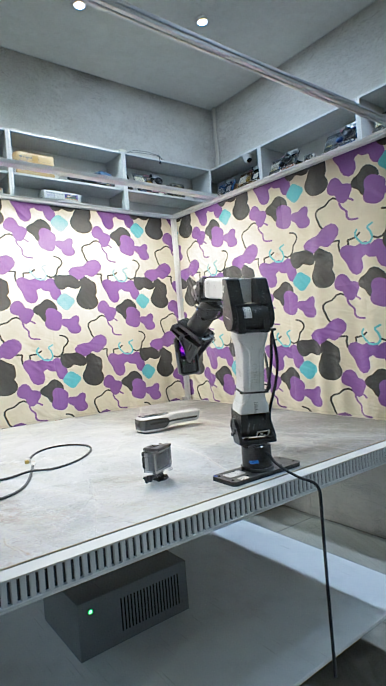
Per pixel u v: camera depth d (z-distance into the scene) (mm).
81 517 804
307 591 1408
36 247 1831
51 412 1834
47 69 4053
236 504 856
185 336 1280
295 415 1633
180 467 1075
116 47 3925
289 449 1174
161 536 759
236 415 1003
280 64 4322
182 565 1350
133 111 4546
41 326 1828
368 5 3627
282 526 2381
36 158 3686
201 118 5046
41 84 4015
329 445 1189
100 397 1968
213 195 1952
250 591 1427
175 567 1335
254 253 1848
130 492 920
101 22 3614
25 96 3929
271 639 1202
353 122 3520
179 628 1270
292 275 1708
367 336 1483
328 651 1147
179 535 780
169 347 2196
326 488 2416
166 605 1312
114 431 1548
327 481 1015
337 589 1410
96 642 1183
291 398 1754
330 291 1586
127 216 2080
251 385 974
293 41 3995
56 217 1890
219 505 830
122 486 961
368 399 1492
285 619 1280
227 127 4939
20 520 807
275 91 4397
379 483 2174
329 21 3774
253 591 1426
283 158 4002
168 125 4785
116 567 750
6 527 780
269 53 4142
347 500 2319
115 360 2024
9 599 615
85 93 4254
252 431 988
